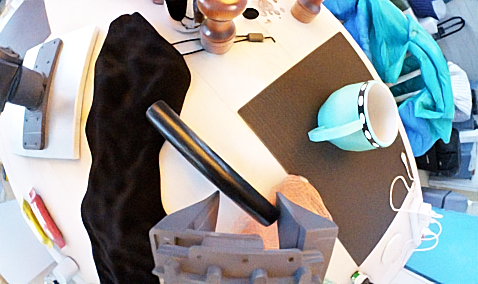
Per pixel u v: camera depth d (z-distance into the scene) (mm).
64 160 189
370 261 279
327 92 257
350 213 261
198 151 120
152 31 185
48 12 169
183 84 203
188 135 121
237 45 237
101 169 182
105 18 202
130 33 187
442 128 219
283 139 242
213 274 59
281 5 253
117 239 163
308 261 61
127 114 184
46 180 179
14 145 146
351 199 261
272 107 240
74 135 180
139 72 177
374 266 283
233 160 232
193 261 65
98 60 170
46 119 167
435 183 1287
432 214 228
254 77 240
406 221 306
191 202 221
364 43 279
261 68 242
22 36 150
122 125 187
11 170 154
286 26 252
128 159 193
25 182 165
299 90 248
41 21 165
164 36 220
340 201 257
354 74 270
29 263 244
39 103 154
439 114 205
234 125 233
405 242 311
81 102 192
